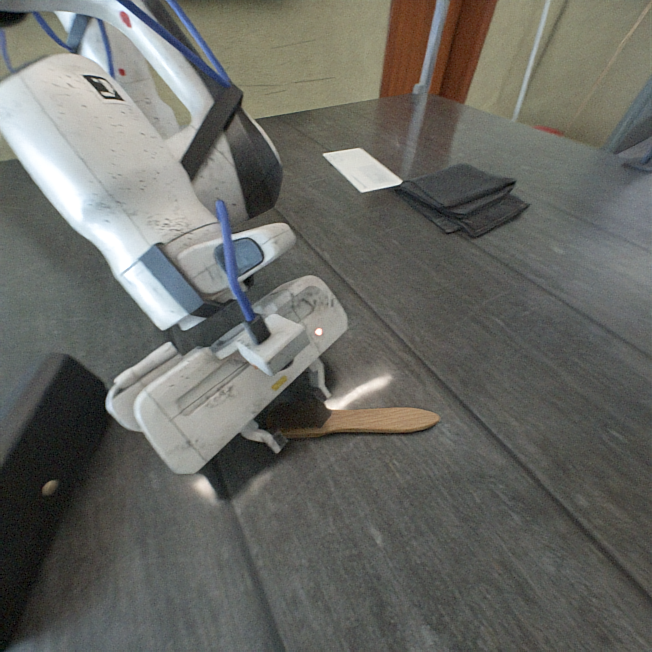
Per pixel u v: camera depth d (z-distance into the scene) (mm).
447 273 457
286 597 218
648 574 230
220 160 255
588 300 424
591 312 409
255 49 1447
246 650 201
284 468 274
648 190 648
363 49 1721
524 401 321
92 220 182
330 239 510
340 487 265
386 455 283
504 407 317
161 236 186
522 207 557
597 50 2268
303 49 1557
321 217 555
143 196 183
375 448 287
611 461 283
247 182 268
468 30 2122
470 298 422
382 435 295
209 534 241
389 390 327
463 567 230
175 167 202
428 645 203
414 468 276
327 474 272
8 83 159
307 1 1433
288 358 183
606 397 326
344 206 583
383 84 1919
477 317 399
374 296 422
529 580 226
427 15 2009
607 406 319
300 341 187
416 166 709
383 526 247
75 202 176
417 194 565
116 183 175
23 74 159
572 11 2293
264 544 238
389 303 413
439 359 355
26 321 382
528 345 370
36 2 223
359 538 241
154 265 185
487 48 2193
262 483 266
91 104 169
